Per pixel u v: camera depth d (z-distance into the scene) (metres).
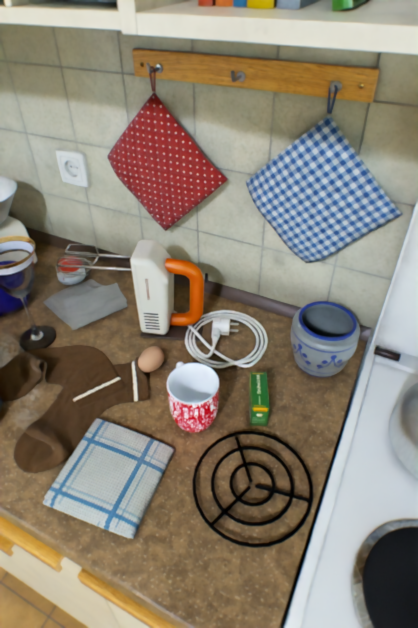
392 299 0.775
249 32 0.361
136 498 0.634
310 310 0.839
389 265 0.783
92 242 1.128
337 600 0.542
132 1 0.391
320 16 0.354
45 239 1.195
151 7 0.414
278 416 0.752
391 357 0.825
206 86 0.745
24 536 0.680
